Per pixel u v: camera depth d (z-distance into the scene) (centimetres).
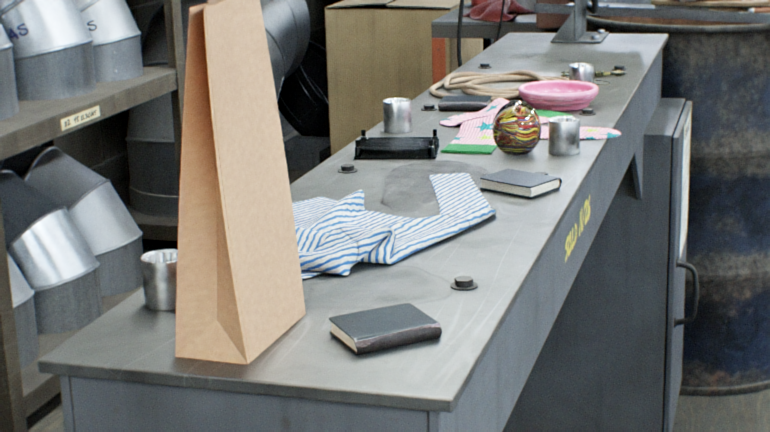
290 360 102.1
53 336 325.0
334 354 103.1
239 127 101.8
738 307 296.1
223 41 100.0
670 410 259.5
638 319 253.6
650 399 257.5
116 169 487.7
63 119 299.0
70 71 316.9
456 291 117.0
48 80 314.5
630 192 247.1
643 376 256.6
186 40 429.9
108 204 354.7
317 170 164.0
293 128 560.7
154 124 426.2
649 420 258.7
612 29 291.7
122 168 492.3
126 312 114.2
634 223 248.6
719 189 288.0
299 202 147.9
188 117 97.8
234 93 101.3
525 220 138.9
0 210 275.4
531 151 170.7
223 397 100.8
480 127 181.2
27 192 330.5
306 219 140.8
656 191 245.6
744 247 292.3
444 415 97.0
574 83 204.2
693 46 280.3
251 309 102.6
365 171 162.7
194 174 99.7
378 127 188.8
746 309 296.7
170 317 112.6
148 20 506.5
